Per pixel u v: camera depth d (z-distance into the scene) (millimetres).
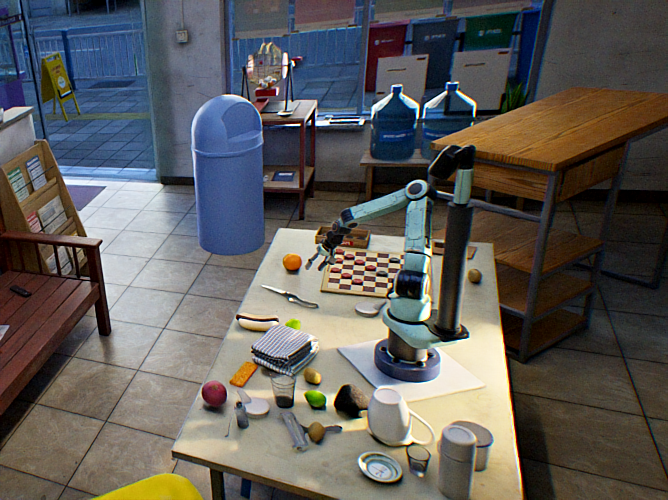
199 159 4154
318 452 1739
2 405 2757
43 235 3586
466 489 1547
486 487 1594
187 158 5522
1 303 3436
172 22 5071
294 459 1727
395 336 1926
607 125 2895
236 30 5009
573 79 4122
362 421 1820
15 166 3780
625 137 2796
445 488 1571
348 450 1734
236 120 4043
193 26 5008
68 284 3520
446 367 1965
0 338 3118
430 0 4378
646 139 4103
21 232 3671
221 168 4066
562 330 3115
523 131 2976
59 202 4100
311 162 4882
